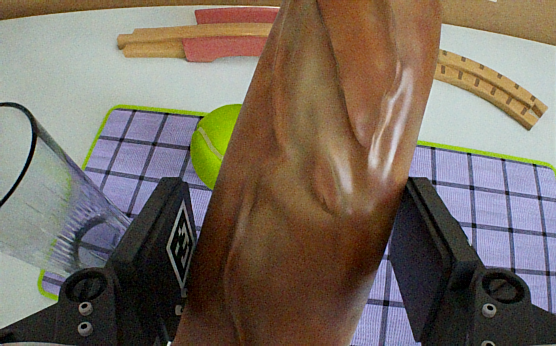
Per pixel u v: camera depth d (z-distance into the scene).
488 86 0.323
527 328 0.055
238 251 0.092
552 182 0.280
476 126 0.312
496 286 0.066
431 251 0.079
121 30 0.384
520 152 0.298
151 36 0.355
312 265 0.090
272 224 0.092
